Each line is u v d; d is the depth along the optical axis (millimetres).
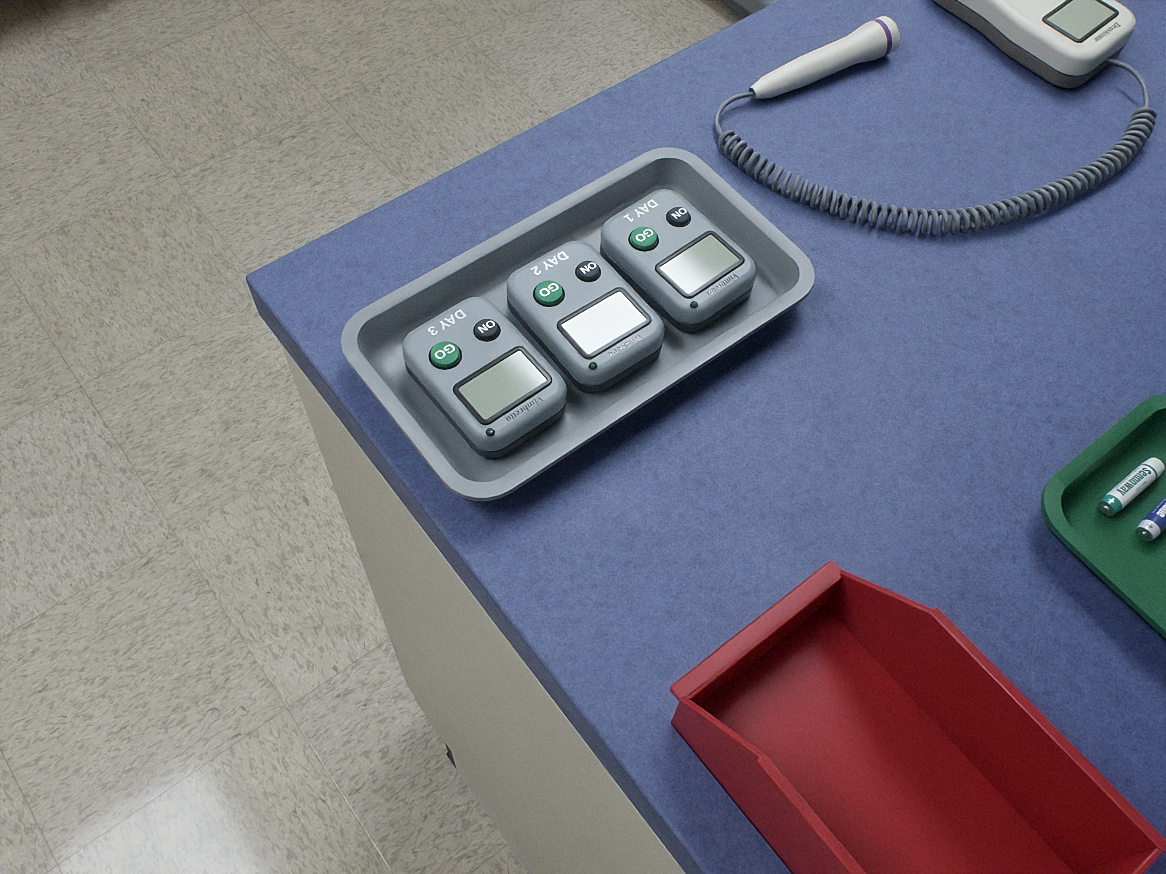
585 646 498
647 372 577
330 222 1740
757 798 432
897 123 688
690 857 455
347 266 608
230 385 1571
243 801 1271
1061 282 625
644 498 540
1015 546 535
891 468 555
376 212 630
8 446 1503
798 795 395
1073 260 634
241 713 1324
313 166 1802
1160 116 702
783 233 635
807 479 549
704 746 455
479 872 1241
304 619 1390
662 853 501
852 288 616
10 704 1318
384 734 1318
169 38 1950
